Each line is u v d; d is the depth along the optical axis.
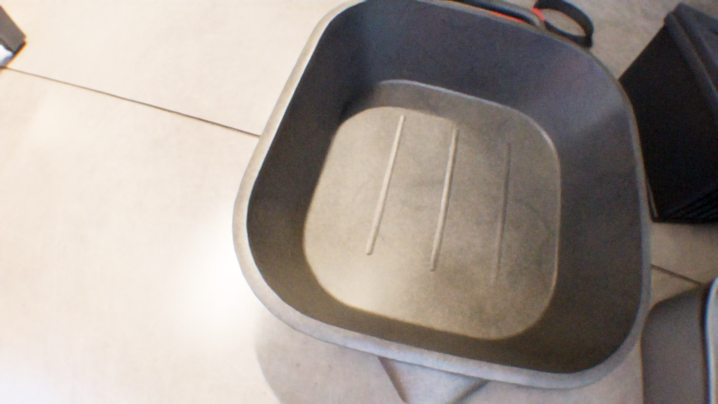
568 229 0.348
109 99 0.448
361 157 0.400
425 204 0.378
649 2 0.582
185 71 0.463
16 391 0.282
